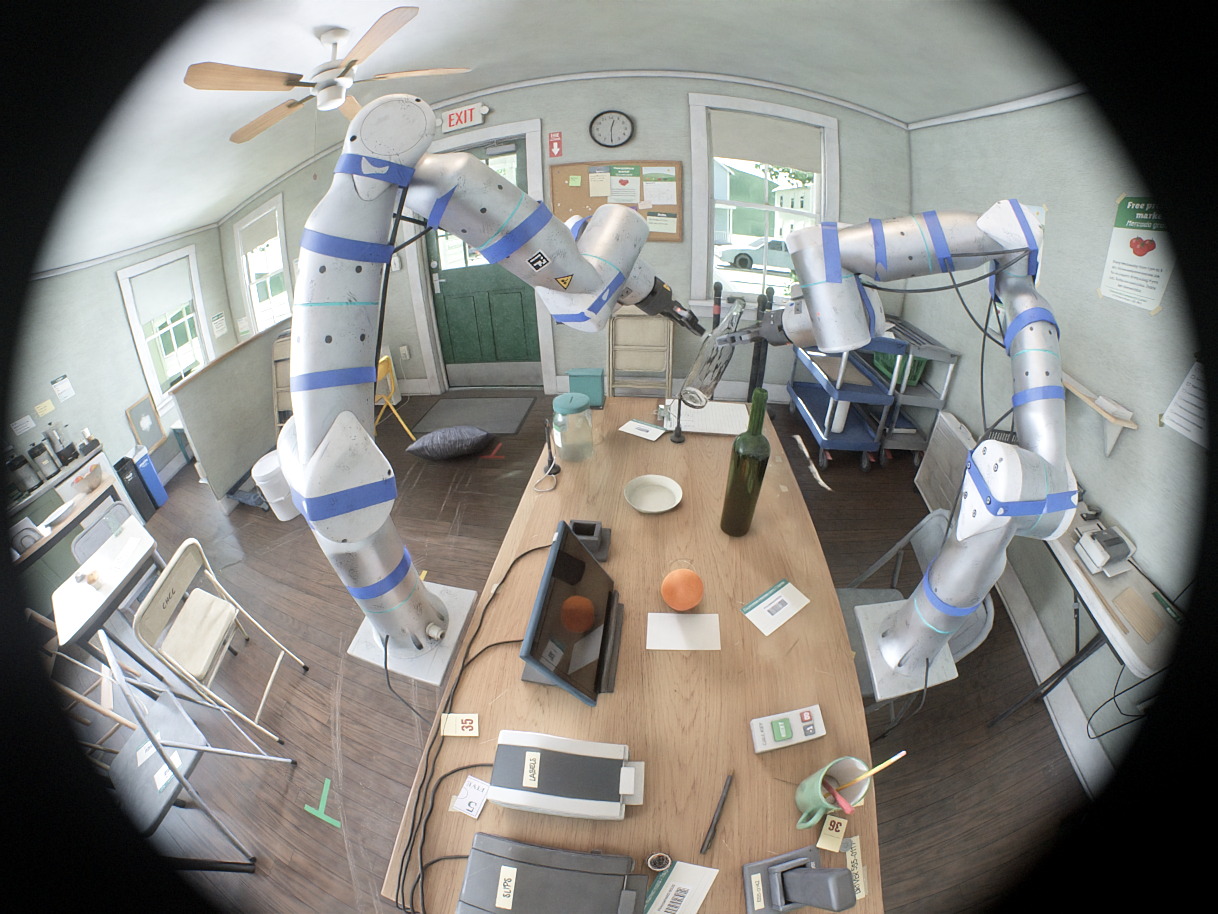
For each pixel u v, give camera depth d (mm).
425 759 426
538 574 765
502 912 181
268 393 2352
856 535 1766
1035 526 276
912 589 1415
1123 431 492
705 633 635
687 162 2141
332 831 584
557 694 549
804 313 657
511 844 267
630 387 2870
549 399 3149
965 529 373
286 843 465
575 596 581
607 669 557
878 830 567
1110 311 487
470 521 1986
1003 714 651
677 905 233
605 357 3018
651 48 1375
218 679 925
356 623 1401
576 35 1198
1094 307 566
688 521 881
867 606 618
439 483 2262
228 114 719
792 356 2802
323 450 336
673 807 378
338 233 277
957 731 754
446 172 363
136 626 412
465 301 2979
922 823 513
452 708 513
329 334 310
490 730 487
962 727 757
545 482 1017
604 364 3050
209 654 696
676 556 795
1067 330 761
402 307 2936
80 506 616
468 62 1352
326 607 1447
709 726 488
